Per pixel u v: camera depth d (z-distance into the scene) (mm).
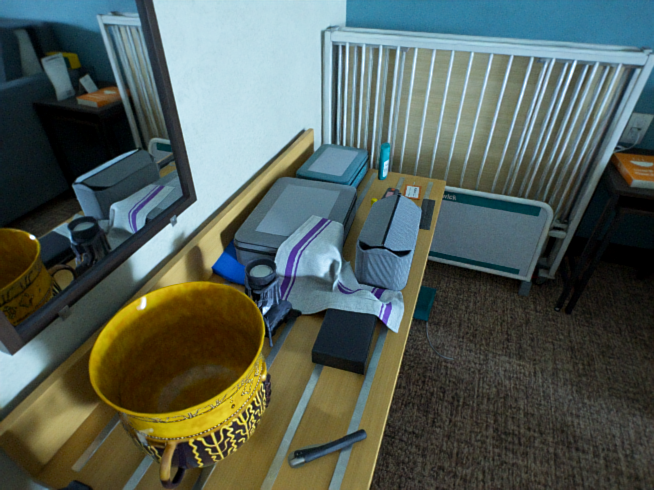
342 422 708
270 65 1147
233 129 1035
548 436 1218
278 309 849
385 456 1169
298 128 1437
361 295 903
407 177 1433
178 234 912
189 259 904
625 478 1124
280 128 1297
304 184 1198
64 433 670
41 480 631
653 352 1467
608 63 1228
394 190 1298
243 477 635
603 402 1308
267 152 1246
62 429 664
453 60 1409
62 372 645
